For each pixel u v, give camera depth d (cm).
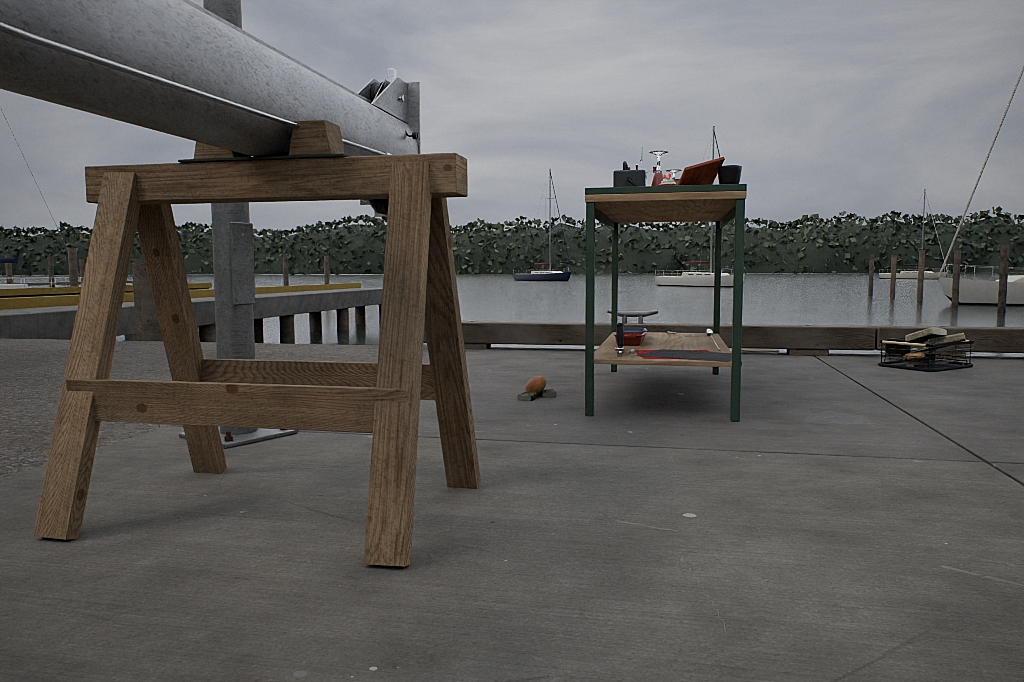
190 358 194.4
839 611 122.9
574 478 201.5
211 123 138.9
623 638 114.2
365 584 134.1
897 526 163.2
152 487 194.6
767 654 109.3
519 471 208.7
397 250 152.9
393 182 156.2
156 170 169.7
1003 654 109.0
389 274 152.2
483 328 524.9
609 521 167.1
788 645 111.9
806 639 113.7
